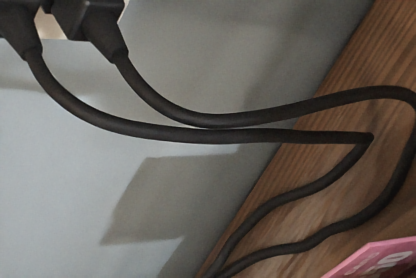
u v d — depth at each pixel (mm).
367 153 521
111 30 395
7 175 508
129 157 548
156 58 499
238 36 518
